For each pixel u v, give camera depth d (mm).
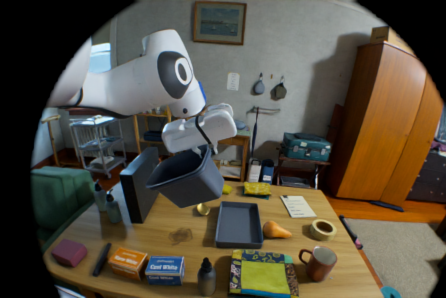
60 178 886
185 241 694
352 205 2446
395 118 1952
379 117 1959
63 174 905
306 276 610
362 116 2005
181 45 355
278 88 2348
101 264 542
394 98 1846
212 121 474
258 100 2480
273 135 2709
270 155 2861
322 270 561
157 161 909
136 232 702
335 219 907
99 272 524
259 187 1046
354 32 2013
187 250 659
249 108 2534
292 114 2558
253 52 2195
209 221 806
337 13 1916
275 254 624
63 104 196
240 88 2411
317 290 566
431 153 2261
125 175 634
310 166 2936
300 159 2279
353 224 2074
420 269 1520
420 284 1366
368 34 2004
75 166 2630
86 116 2587
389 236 1930
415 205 2616
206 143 515
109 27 1993
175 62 299
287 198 1021
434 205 2679
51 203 897
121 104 319
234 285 515
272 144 2776
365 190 2430
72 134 2552
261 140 2749
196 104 425
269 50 2179
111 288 494
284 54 2196
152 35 314
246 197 1003
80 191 992
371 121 1986
